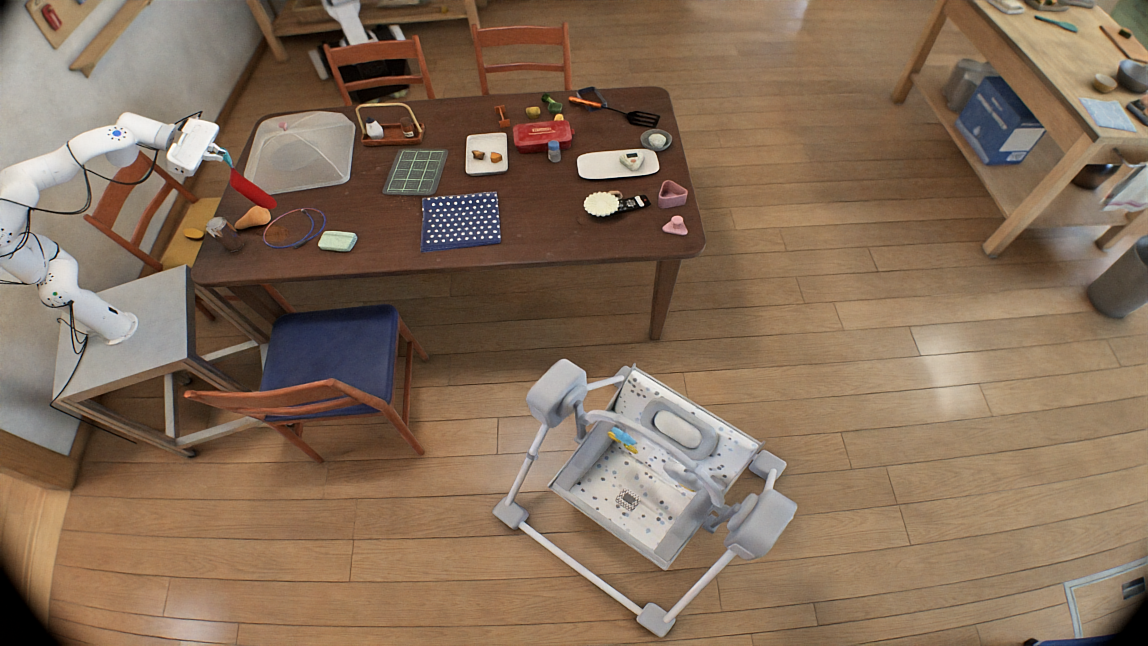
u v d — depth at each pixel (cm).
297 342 180.7
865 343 225.9
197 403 218.9
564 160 188.1
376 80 242.4
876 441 202.1
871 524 185.0
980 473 192.7
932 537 181.0
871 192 274.6
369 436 209.7
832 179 280.4
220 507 194.1
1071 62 202.8
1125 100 189.0
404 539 187.6
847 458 199.0
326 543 186.9
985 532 180.5
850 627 166.3
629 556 182.7
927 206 268.4
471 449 205.8
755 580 176.6
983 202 269.3
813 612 169.8
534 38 234.8
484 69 245.3
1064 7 225.2
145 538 186.9
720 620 170.0
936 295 238.2
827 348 225.3
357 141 197.6
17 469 171.4
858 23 368.2
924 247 253.7
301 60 361.8
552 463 201.9
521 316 238.8
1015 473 191.7
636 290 244.7
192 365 158.1
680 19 373.0
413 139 192.7
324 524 190.7
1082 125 183.4
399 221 174.4
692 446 159.2
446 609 174.3
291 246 170.0
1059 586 167.0
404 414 191.7
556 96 208.5
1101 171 230.6
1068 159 195.7
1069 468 191.0
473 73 342.8
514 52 354.8
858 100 317.6
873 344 225.5
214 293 188.4
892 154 290.4
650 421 163.8
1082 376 212.4
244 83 347.4
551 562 182.3
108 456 205.4
